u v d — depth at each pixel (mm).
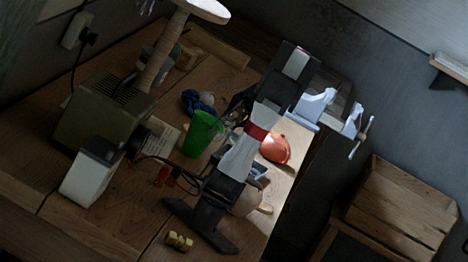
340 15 5245
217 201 2744
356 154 5355
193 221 2750
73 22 2977
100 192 2600
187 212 2799
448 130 5275
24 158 2620
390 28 5225
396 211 5086
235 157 2705
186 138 3185
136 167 2921
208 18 3011
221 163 2724
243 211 2957
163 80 3702
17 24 1891
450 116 5262
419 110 5276
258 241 2902
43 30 2767
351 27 5248
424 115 5277
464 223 5345
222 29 4851
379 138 5326
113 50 3711
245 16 5306
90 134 2745
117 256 2504
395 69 5256
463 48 5197
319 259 5183
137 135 2755
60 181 2611
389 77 5267
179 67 3893
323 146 5369
